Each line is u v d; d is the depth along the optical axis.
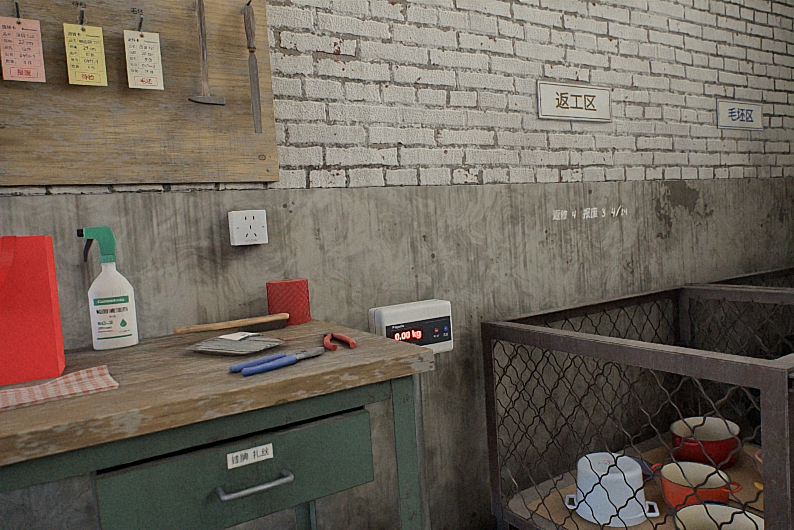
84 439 0.741
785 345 2.527
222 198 1.475
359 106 1.676
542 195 2.058
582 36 2.153
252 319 1.309
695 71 2.525
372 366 0.958
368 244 1.697
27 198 1.258
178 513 0.823
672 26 2.434
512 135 1.983
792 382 1.093
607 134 2.235
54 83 1.264
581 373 2.181
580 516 1.755
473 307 1.905
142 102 1.357
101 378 0.948
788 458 1.104
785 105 2.929
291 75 1.567
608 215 2.243
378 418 1.726
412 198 1.773
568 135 2.124
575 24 2.132
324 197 1.621
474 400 1.915
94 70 1.272
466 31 1.872
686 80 2.492
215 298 1.471
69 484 1.310
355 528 1.693
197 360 1.061
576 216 2.150
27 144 1.241
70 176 1.284
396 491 1.764
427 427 1.819
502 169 1.963
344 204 1.654
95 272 1.329
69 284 1.302
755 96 2.781
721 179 2.641
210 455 0.845
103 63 1.281
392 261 1.741
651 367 1.340
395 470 1.761
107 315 1.231
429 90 1.802
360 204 1.681
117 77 1.329
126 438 0.797
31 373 0.987
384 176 1.724
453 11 1.844
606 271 2.243
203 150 1.431
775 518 1.135
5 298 0.968
